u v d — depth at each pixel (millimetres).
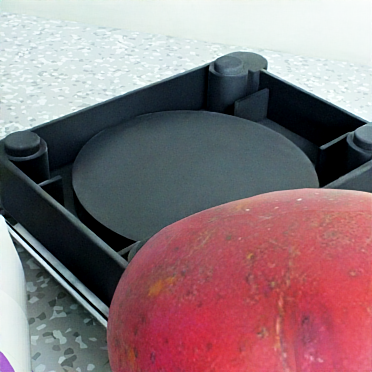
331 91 320
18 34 352
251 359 115
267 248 124
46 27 362
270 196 143
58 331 191
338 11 355
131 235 201
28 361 116
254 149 240
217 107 270
